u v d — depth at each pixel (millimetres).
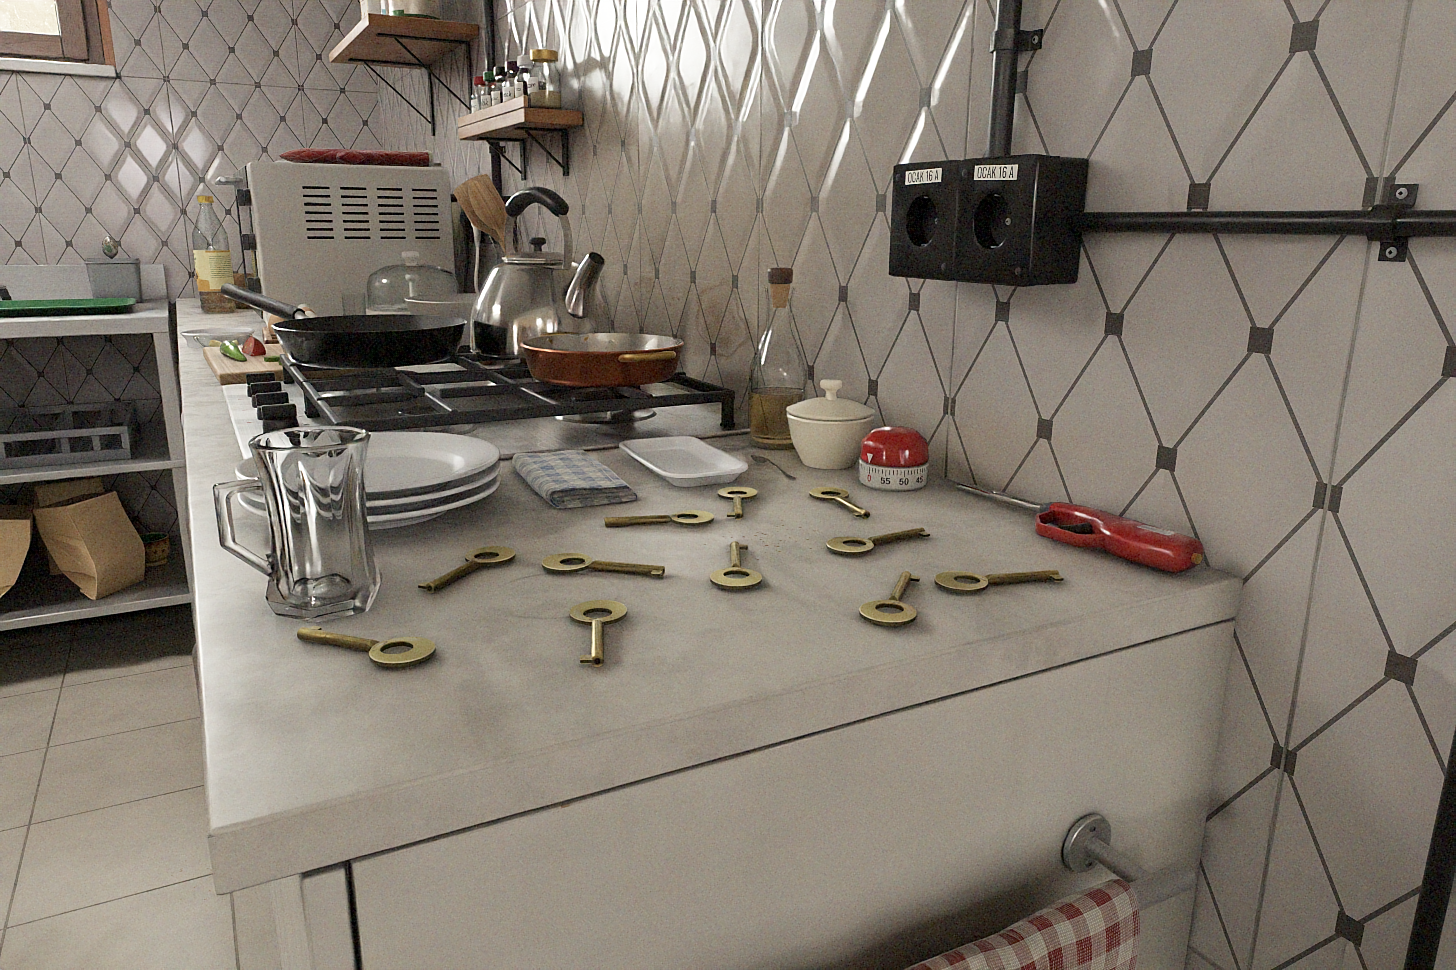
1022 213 731
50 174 2729
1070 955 552
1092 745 632
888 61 929
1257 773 677
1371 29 560
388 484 770
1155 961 726
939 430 926
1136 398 728
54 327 2301
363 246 2038
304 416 1156
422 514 729
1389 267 566
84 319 2325
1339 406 600
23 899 1702
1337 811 630
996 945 538
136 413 2834
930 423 936
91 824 1914
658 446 1009
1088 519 737
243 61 2883
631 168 1467
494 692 496
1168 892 596
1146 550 671
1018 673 582
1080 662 608
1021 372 826
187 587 2631
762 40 1115
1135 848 681
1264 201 626
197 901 1700
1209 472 682
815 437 934
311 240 1990
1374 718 603
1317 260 601
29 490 2873
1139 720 649
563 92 1675
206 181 2907
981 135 835
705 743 485
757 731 498
